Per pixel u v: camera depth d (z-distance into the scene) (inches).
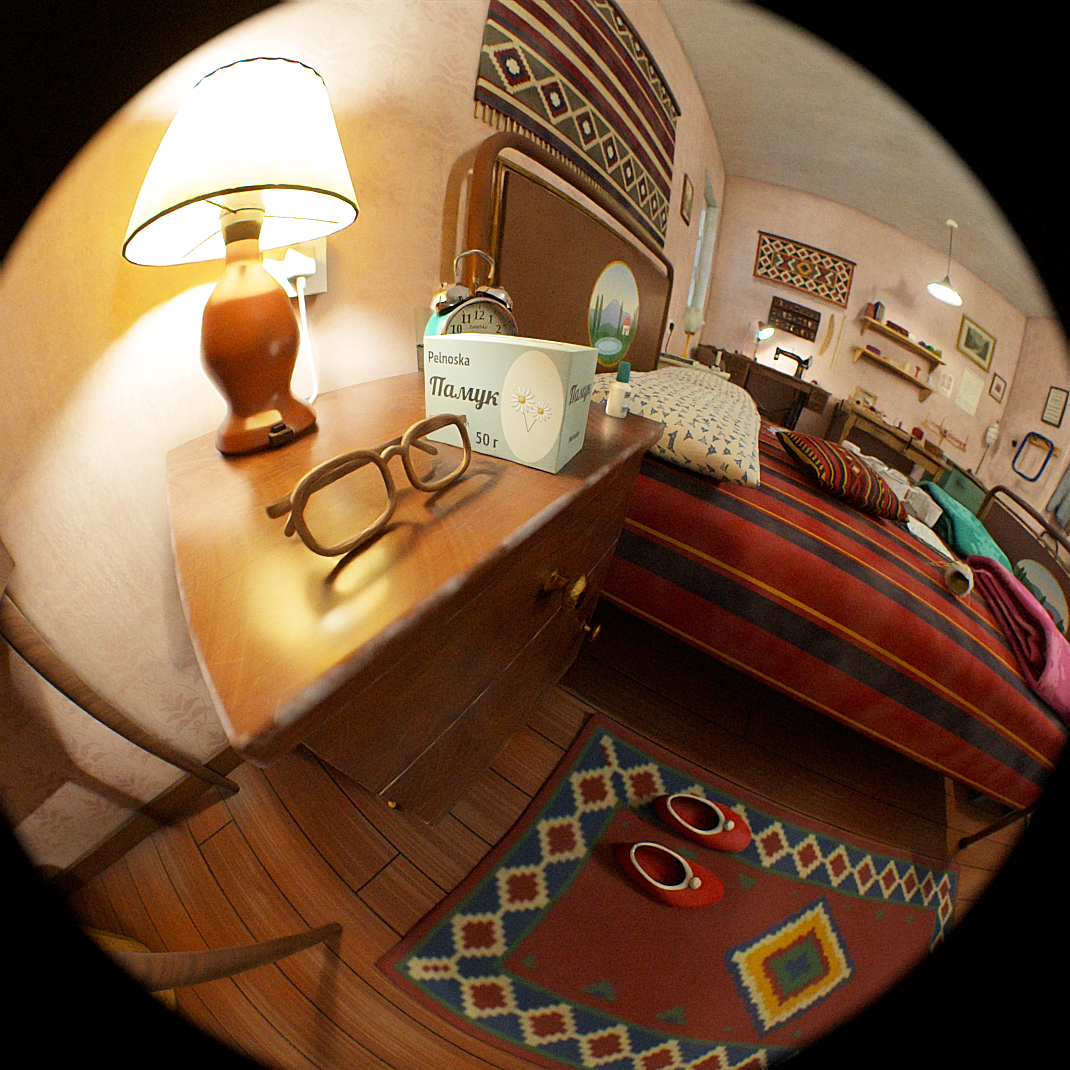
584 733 25.04
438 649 6.67
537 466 8.60
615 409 13.47
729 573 18.05
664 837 17.60
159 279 5.88
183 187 2.25
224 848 12.05
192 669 13.90
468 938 11.56
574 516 10.14
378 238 13.20
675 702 27.64
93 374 5.25
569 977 9.21
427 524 6.38
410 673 6.13
